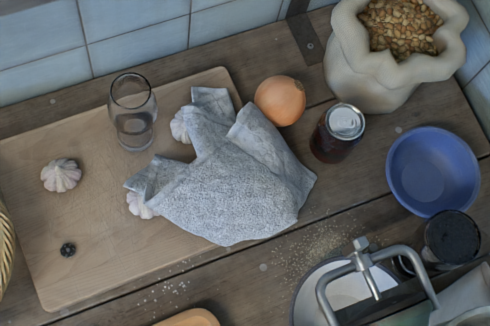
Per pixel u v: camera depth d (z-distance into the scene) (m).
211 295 0.959
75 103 1.025
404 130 1.066
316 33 1.102
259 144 0.949
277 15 1.090
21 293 0.934
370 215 1.019
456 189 1.031
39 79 0.984
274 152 0.952
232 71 1.067
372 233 1.011
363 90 1.001
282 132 1.044
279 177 0.939
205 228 0.905
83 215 0.953
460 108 1.088
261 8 1.047
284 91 0.983
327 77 1.056
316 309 0.965
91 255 0.937
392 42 0.946
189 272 0.966
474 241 0.863
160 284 0.957
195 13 0.982
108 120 0.998
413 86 0.980
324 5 1.123
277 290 0.971
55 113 1.017
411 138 1.025
